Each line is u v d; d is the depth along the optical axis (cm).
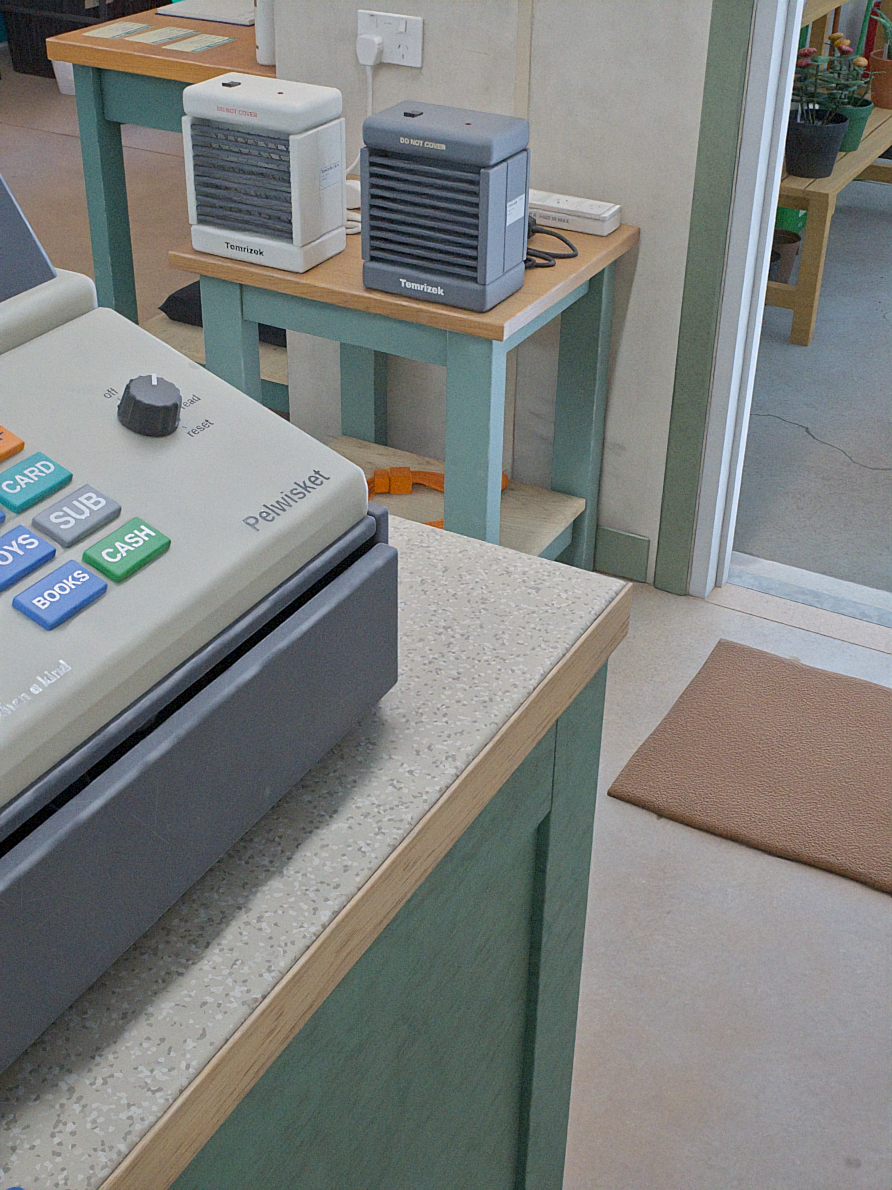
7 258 71.4
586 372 244.2
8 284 71.1
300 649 66.2
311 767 70.2
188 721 60.2
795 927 194.8
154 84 281.3
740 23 213.4
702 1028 180.4
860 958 190.4
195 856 63.0
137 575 61.5
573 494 256.0
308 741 69.1
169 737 59.3
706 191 226.8
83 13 542.5
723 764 221.9
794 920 195.9
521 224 204.9
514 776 80.4
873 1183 162.6
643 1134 167.4
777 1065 175.9
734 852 206.7
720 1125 168.6
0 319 69.3
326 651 68.3
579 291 233.9
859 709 233.5
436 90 242.1
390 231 209.6
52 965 56.0
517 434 264.4
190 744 60.3
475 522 220.8
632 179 233.0
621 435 254.4
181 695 68.3
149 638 59.5
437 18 236.5
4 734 53.6
